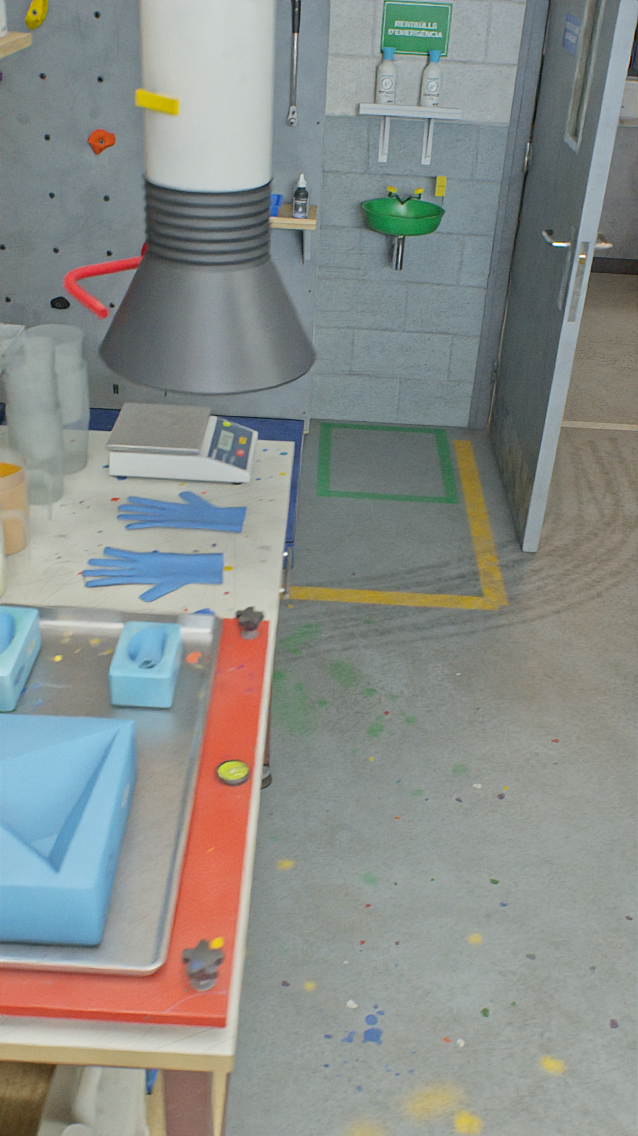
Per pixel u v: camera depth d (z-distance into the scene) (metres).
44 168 3.803
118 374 1.399
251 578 1.743
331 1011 2.085
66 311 4.084
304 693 2.922
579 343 5.450
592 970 2.198
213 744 1.323
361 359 4.336
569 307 3.164
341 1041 2.031
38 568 1.735
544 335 3.446
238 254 1.352
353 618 3.242
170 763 1.288
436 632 3.201
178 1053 1.025
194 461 1.984
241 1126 1.879
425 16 3.660
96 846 1.052
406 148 3.896
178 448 1.970
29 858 1.035
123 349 1.398
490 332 4.248
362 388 4.403
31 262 3.986
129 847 1.171
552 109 3.513
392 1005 2.104
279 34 3.552
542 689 2.991
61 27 3.557
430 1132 1.887
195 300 1.351
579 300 3.152
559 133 3.384
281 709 2.859
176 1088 1.098
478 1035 2.057
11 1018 1.042
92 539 1.822
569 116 3.241
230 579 1.737
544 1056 2.025
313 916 2.280
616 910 2.335
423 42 3.703
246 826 1.209
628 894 2.375
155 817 1.211
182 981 1.031
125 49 3.588
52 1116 1.414
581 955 2.228
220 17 1.199
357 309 4.225
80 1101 1.386
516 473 3.788
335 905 2.308
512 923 2.291
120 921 1.086
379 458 4.191
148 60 1.253
